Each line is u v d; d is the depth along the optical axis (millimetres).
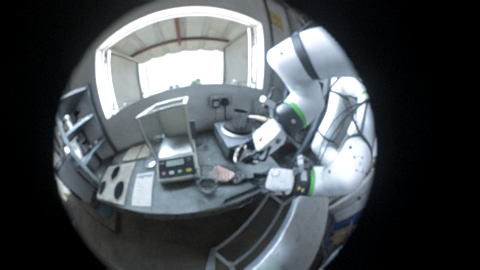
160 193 309
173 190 331
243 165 441
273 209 794
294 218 159
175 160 365
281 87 573
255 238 534
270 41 205
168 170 341
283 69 85
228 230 680
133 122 470
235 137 466
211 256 280
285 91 515
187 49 683
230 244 523
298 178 156
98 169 319
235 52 588
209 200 306
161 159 359
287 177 203
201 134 682
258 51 349
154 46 335
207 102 585
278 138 194
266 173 288
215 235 633
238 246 487
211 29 299
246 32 239
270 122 227
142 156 470
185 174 344
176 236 572
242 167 431
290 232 118
